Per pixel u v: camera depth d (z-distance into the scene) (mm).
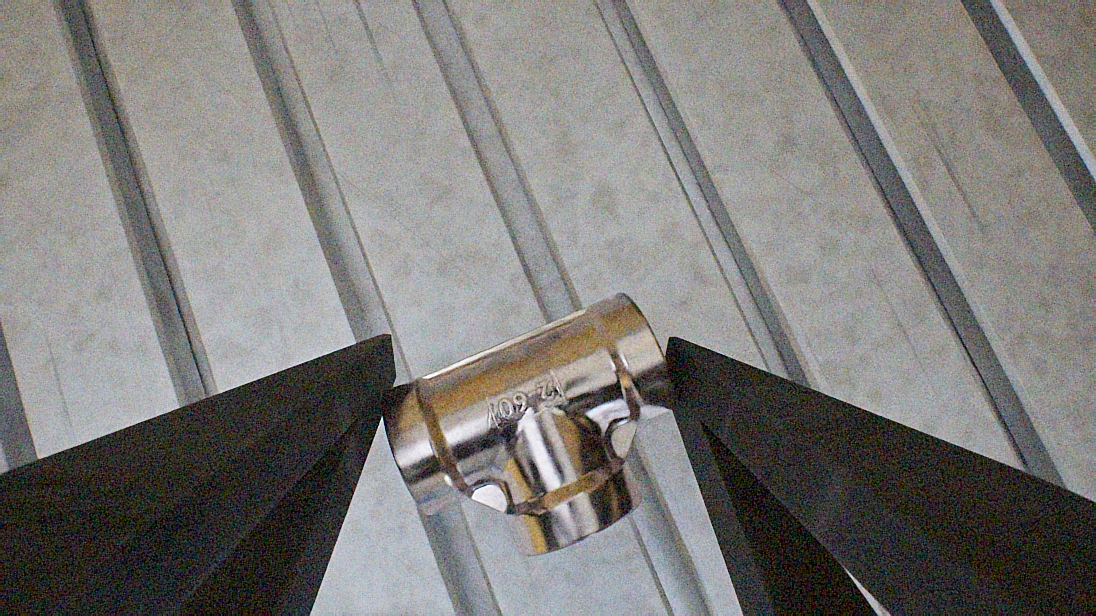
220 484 54
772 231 155
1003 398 154
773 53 162
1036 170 157
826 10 164
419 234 156
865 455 59
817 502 60
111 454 55
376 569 143
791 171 157
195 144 160
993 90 160
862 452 59
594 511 85
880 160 163
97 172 159
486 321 152
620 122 160
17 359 152
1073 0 164
